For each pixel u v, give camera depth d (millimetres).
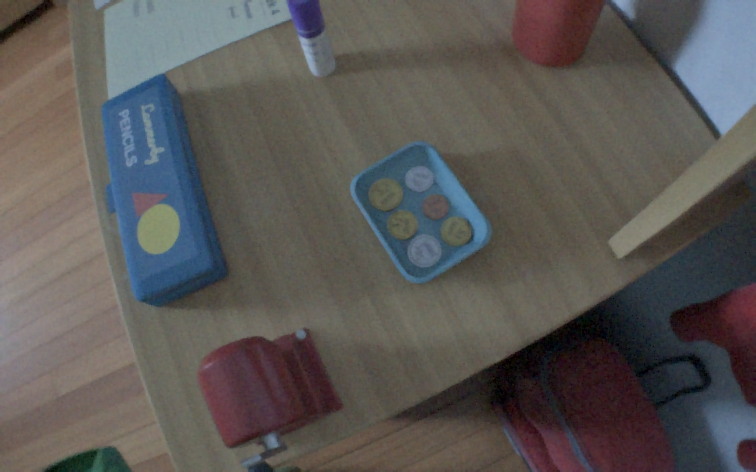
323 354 345
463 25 431
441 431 975
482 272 355
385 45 430
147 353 355
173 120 383
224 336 355
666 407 706
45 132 1337
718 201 355
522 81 406
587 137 383
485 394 992
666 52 401
